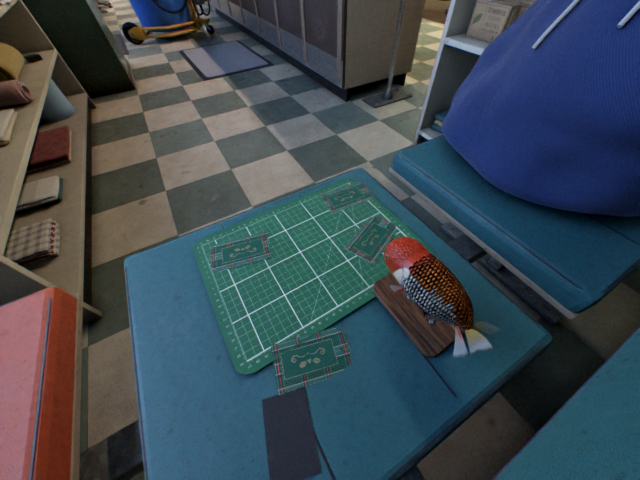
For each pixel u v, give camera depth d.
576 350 0.707
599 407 0.127
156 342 0.302
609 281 0.341
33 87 1.107
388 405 0.258
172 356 0.291
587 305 0.335
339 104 1.681
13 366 0.288
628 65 0.266
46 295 0.344
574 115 0.309
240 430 0.248
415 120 1.529
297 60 2.045
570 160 0.344
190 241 0.397
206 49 2.454
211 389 0.270
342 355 0.288
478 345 0.231
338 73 1.575
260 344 0.294
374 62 1.613
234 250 0.378
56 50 1.471
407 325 0.299
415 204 1.080
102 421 0.626
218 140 1.430
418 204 1.080
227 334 0.302
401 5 1.349
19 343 0.304
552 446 0.123
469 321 0.240
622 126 0.282
